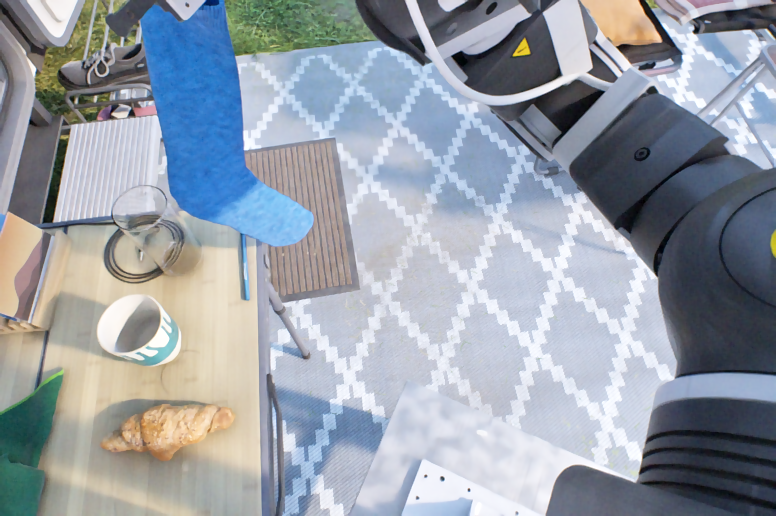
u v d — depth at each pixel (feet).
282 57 6.393
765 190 0.636
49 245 2.478
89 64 4.929
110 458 2.107
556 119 1.139
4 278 2.225
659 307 4.780
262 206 2.059
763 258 0.588
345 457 4.214
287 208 2.170
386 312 4.795
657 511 0.475
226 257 2.533
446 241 5.147
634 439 4.249
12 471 1.935
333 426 4.331
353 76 6.217
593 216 5.258
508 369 4.532
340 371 4.545
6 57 4.251
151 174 4.657
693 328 0.612
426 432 2.809
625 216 0.840
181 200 1.834
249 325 2.366
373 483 2.695
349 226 5.238
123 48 4.992
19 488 1.949
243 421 2.167
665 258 0.685
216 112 1.578
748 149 5.617
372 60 6.342
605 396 4.414
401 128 5.835
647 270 4.958
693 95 5.997
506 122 1.182
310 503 4.057
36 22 4.151
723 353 0.575
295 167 5.578
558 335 4.672
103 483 2.064
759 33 6.437
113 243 2.579
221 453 2.109
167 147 1.627
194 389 2.233
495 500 2.620
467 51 1.024
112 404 2.208
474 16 0.970
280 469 2.103
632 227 0.848
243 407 2.194
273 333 4.719
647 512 0.488
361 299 4.865
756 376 0.540
